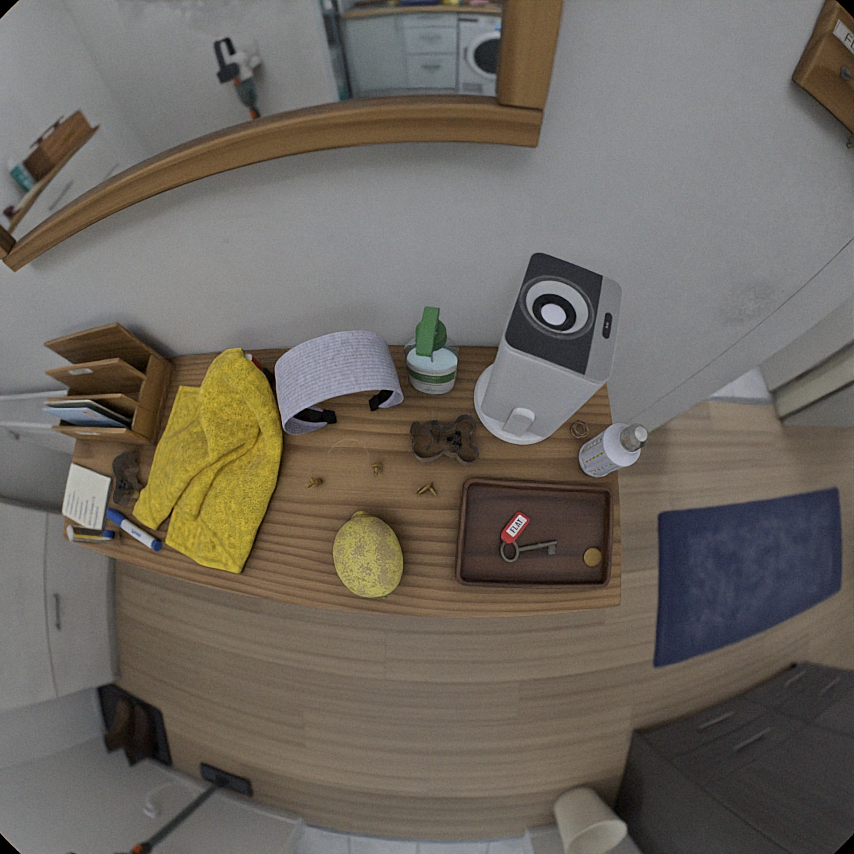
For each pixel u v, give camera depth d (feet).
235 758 2.943
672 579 3.565
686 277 0.992
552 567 1.268
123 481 1.370
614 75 0.420
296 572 1.309
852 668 2.314
